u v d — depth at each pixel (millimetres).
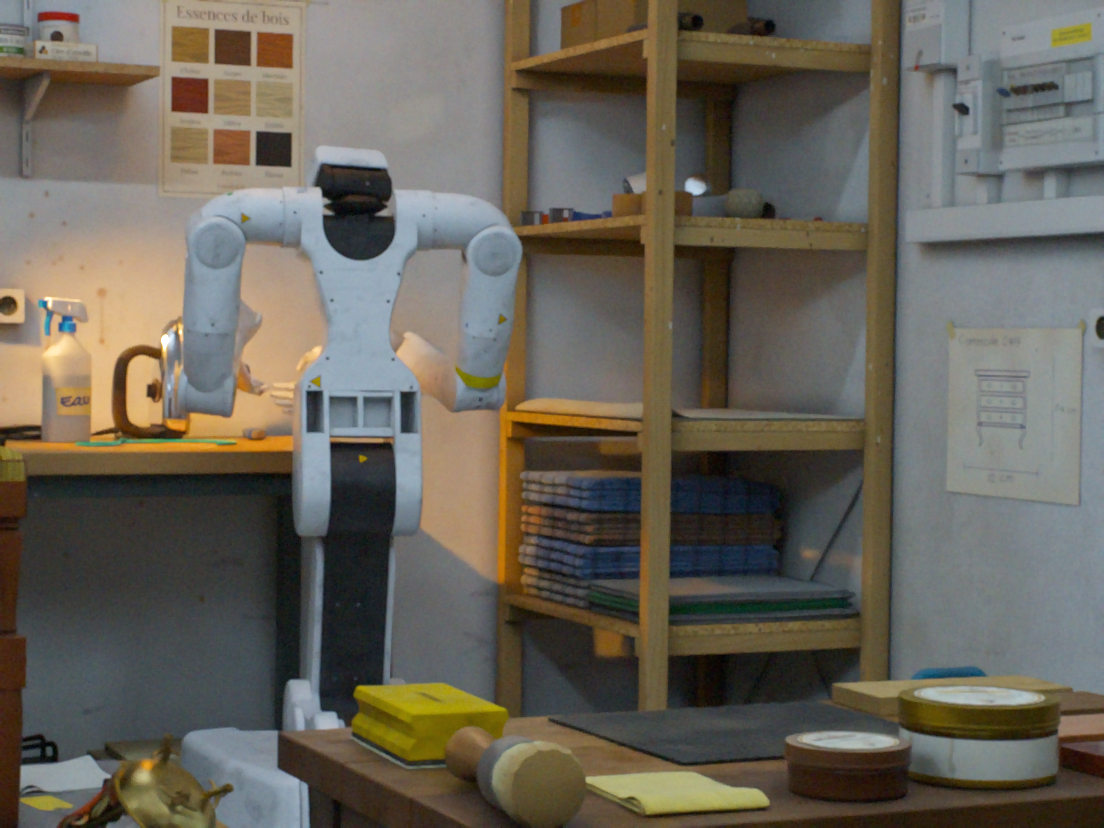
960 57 4362
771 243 4547
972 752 1450
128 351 4586
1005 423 4301
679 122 5228
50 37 4561
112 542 4746
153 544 4780
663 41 4402
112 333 4733
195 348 3993
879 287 4607
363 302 3985
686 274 5246
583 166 5137
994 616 4334
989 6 4318
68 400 4396
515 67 4978
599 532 4757
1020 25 4127
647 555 4427
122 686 4763
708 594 4535
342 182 4011
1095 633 4068
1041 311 4206
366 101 4933
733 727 1661
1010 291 4290
